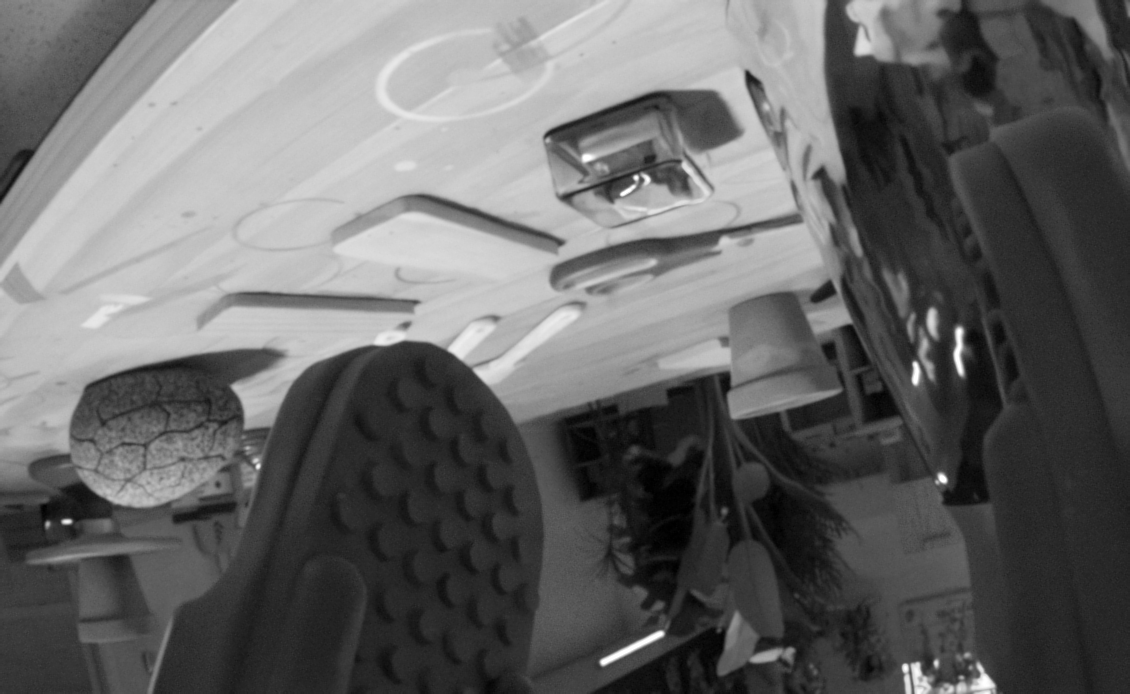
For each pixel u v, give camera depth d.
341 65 0.238
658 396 5.813
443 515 0.068
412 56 0.244
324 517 0.056
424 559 0.063
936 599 6.947
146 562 4.740
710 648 7.791
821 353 0.713
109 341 0.441
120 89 0.232
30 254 0.298
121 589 0.786
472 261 0.429
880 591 7.295
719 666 4.810
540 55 0.261
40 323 0.380
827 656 7.505
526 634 0.073
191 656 0.051
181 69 0.214
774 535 5.086
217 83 0.228
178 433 0.492
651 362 0.958
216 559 5.148
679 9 0.249
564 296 0.578
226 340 0.499
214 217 0.320
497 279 0.471
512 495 0.077
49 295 0.347
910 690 7.130
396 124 0.285
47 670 4.139
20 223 0.287
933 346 0.176
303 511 0.056
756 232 0.493
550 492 8.488
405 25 0.226
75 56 1.226
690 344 0.892
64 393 0.529
